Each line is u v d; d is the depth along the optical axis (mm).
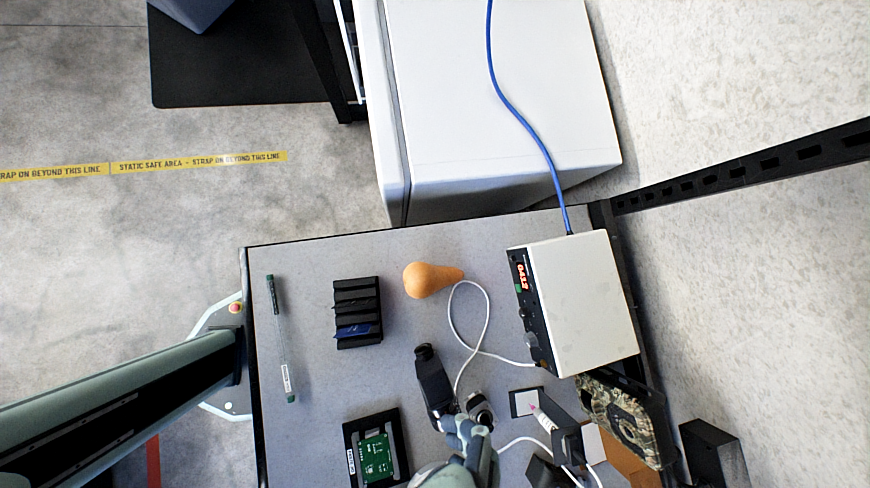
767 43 323
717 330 419
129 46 1107
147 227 1033
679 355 484
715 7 365
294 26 1237
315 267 389
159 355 578
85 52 1076
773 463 375
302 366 370
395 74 412
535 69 453
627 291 437
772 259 346
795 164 244
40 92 1031
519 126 433
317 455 359
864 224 275
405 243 417
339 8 490
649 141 482
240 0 1210
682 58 413
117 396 469
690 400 477
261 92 1172
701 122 400
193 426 976
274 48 1208
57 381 927
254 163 1131
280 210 1125
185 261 1040
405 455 369
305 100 1201
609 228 446
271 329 369
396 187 396
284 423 357
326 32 1260
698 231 425
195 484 955
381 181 388
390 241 413
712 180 339
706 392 448
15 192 976
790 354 342
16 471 345
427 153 400
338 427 367
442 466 114
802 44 297
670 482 400
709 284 421
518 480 399
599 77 474
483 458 126
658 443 301
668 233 472
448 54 428
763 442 382
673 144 443
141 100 1088
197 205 1073
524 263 376
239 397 805
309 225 1137
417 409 388
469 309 420
